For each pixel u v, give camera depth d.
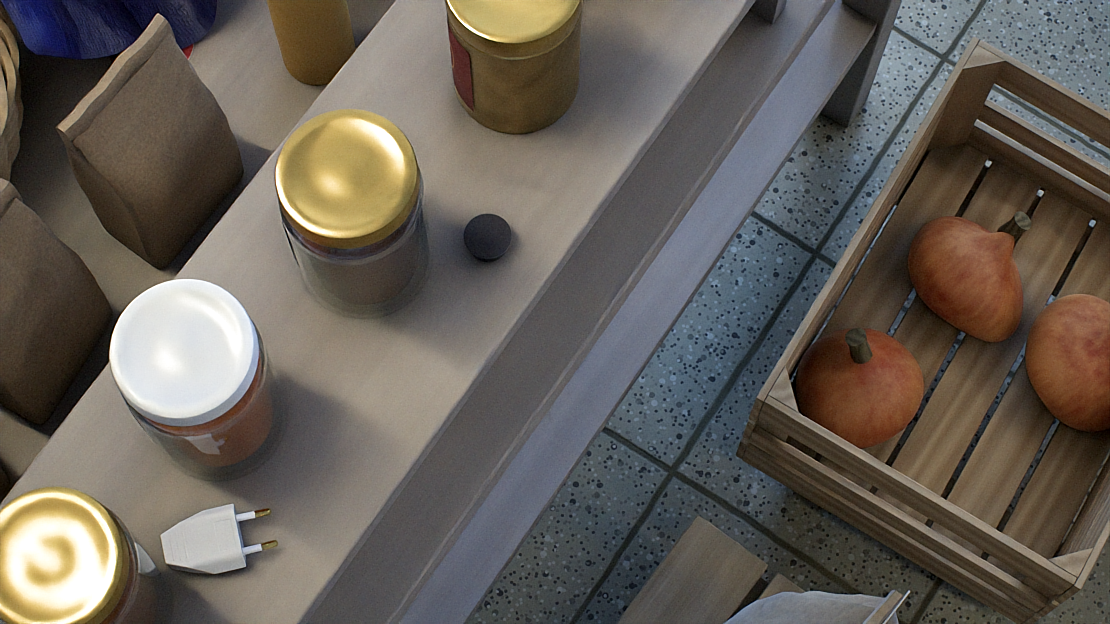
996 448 1.799
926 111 2.045
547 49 0.946
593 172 1.026
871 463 1.597
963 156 1.910
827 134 2.033
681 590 1.737
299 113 1.192
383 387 0.981
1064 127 2.041
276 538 0.952
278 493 0.960
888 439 1.801
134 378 0.861
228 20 1.216
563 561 1.862
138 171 1.041
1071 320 1.742
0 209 0.983
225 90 1.198
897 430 1.741
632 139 1.034
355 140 0.906
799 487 1.769
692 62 1.051
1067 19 2.090
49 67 1.203
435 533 1.096
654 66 1.050
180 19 1.212
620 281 1.154
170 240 1.129
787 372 1.716
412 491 1.105
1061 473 1.790
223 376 0.862
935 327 1.842
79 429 0.971
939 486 1.785
